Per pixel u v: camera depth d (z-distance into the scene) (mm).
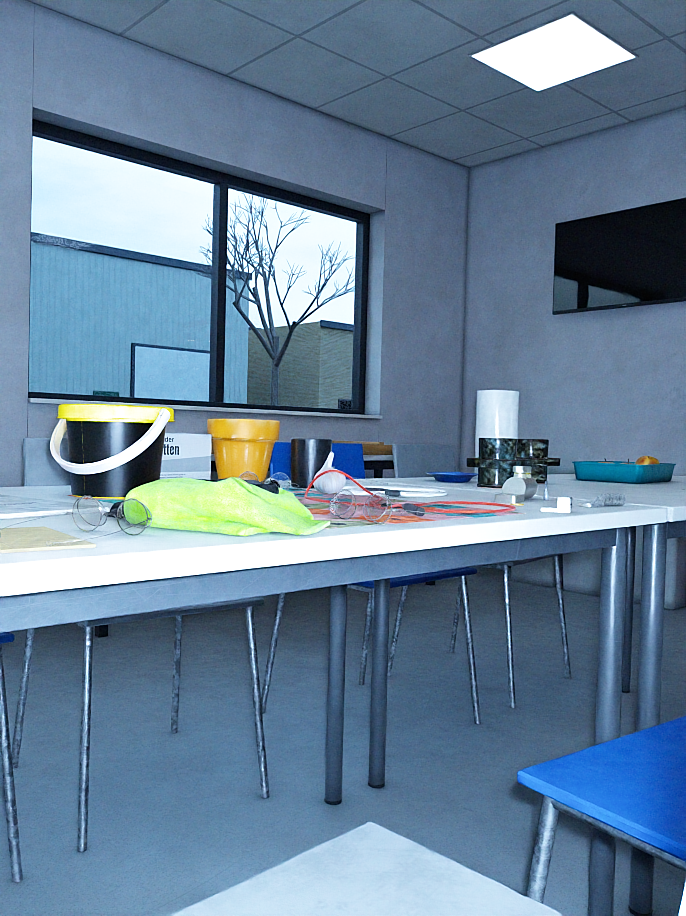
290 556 811
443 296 5462
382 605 1937
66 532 820
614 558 1335
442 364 5482
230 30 3759
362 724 2375
